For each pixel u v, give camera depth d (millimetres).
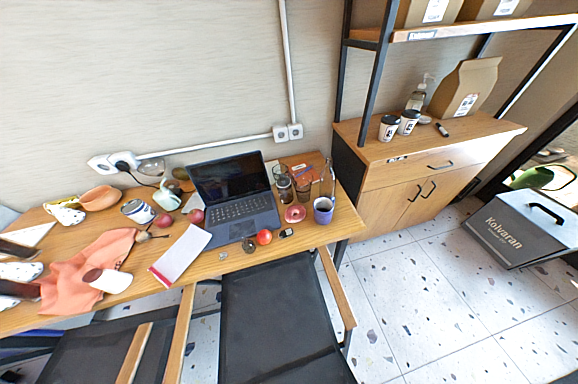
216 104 724
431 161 771
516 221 1045
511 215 1064
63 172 755
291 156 1010
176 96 668
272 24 595
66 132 657
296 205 702
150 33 536
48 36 489
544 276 1112
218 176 684
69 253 635
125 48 544
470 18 586
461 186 1053
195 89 668
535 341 901
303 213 675
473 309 1012
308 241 613
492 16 578
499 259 1175
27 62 513
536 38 900
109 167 751
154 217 723
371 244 1339
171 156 832
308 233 636
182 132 768
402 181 828
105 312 1114
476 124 811
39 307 511
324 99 832
